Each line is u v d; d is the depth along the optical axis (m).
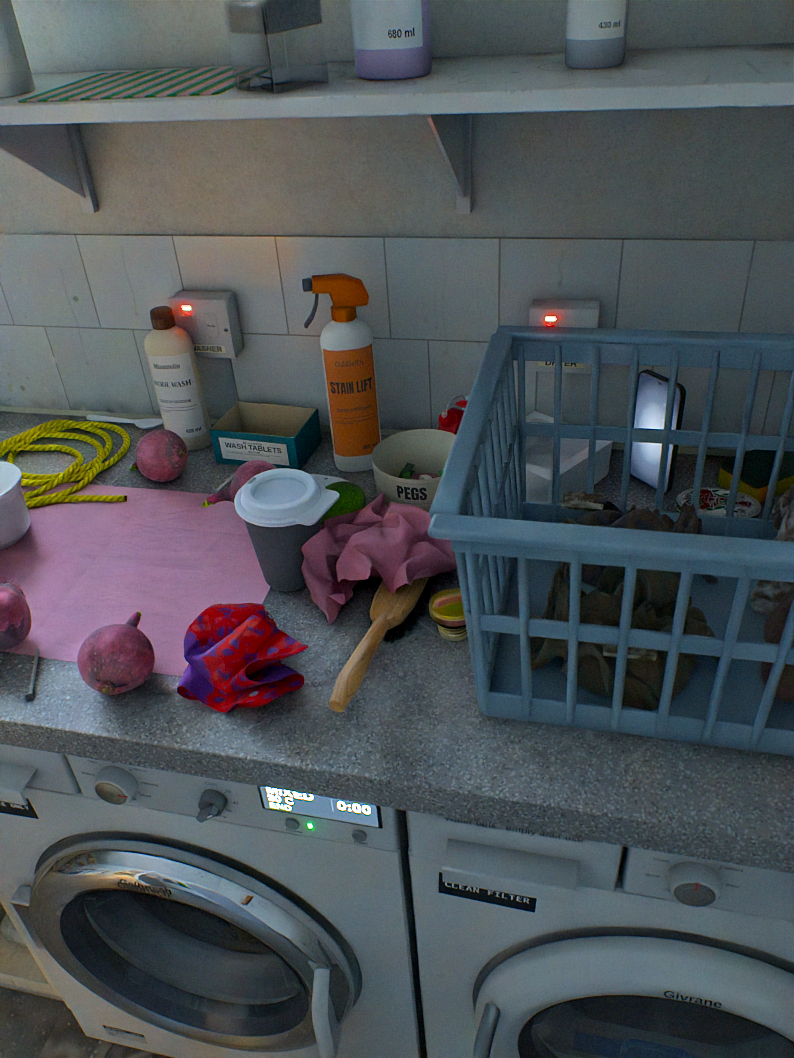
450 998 1.067
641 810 0.714
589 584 0.944
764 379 1.089
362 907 0.989
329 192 1.088
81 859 1.016
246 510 0.910
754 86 0.712
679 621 0.668
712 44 0.902
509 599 0.936
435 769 0.762
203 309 1.178
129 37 1.035
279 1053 1.295
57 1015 1.501
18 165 1.166
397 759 0.773
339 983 1.041
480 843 0.854
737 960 0.851
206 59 1.029
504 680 0.838
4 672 0.900
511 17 0.930
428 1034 1.140
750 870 0.782
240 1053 1.337
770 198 0.974
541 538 0.626
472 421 0.776
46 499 1.156
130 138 1.107
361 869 0.942
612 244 1.036
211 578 1.004
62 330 1.298
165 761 0.819
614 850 0.811
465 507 0.706
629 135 0.970
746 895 0.804
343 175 1.071
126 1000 1.206
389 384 1.220
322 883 0.978
